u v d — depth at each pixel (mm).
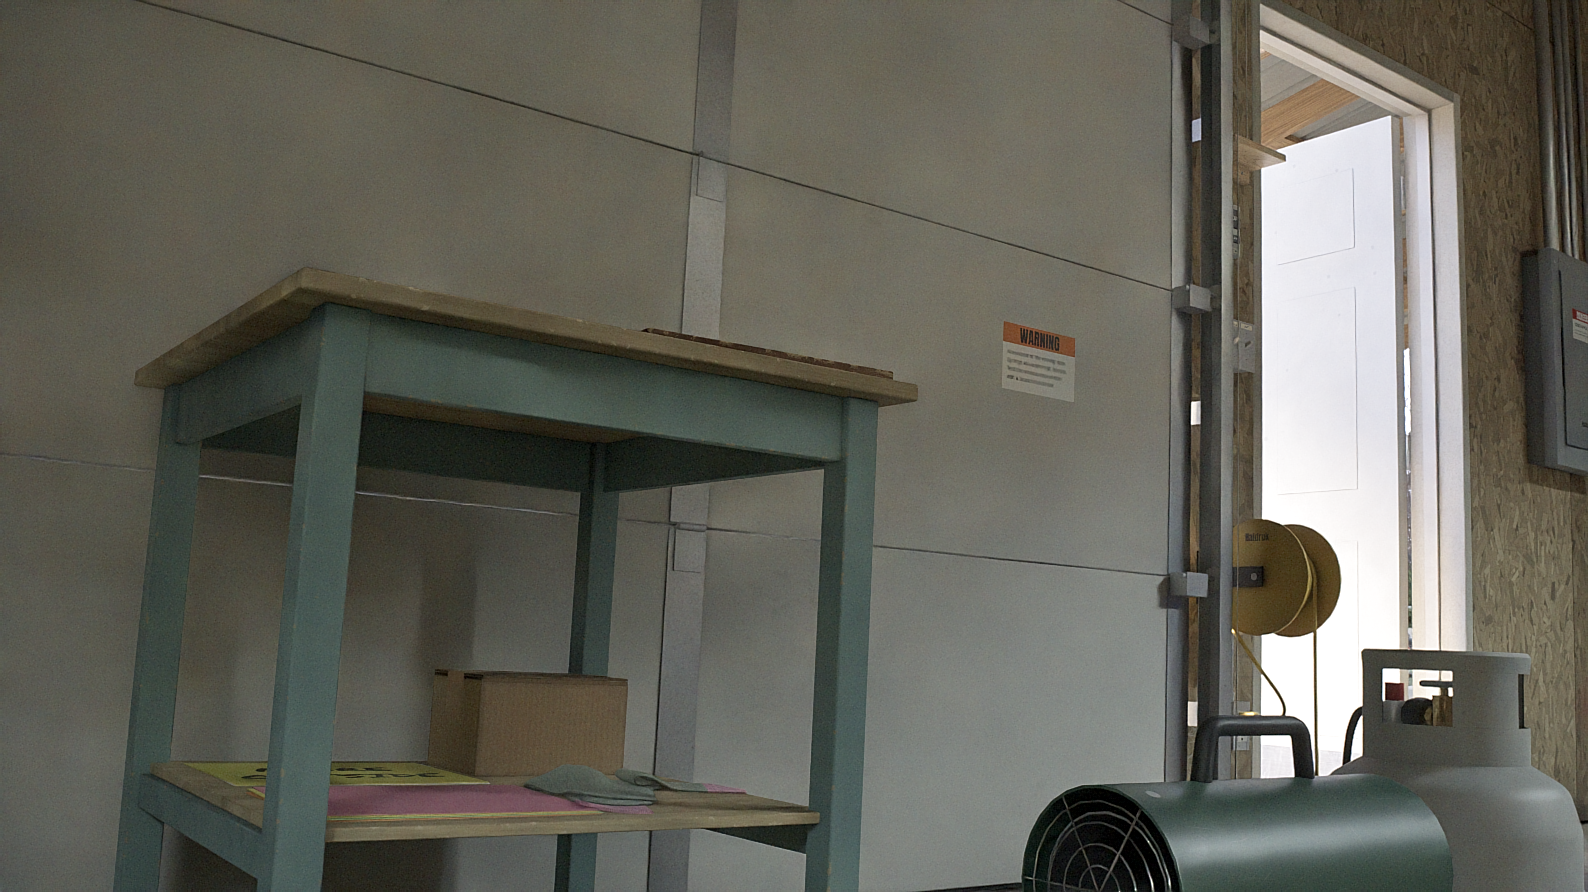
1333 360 4149
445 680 1743
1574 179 4317
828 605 1502
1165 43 3080
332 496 1176
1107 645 2795
